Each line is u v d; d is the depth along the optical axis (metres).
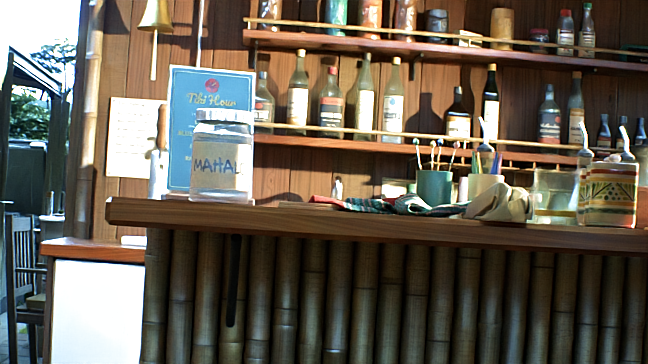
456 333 1.858
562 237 1.598
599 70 3.884
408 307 1.853
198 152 1.621
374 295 1.850
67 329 3.248
